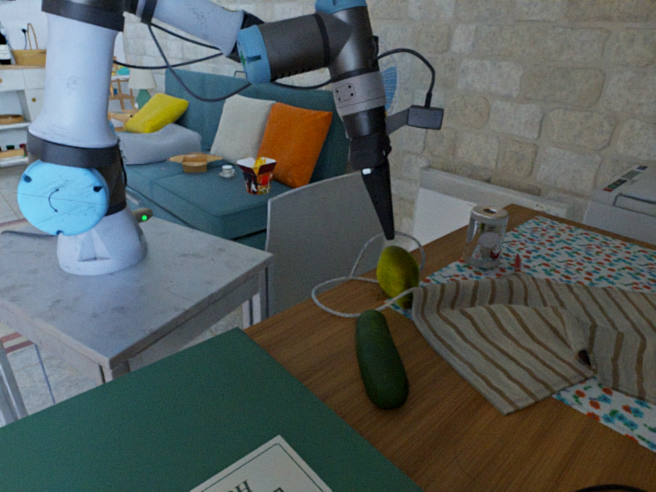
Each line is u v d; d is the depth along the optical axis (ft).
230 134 7.938
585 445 1.345
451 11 5.563
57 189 1.514
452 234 2.815
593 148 4.791
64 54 1.420
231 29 1.828
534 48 4.970
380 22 6.403
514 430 1.394
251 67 1.597
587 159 4.863
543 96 5.023
